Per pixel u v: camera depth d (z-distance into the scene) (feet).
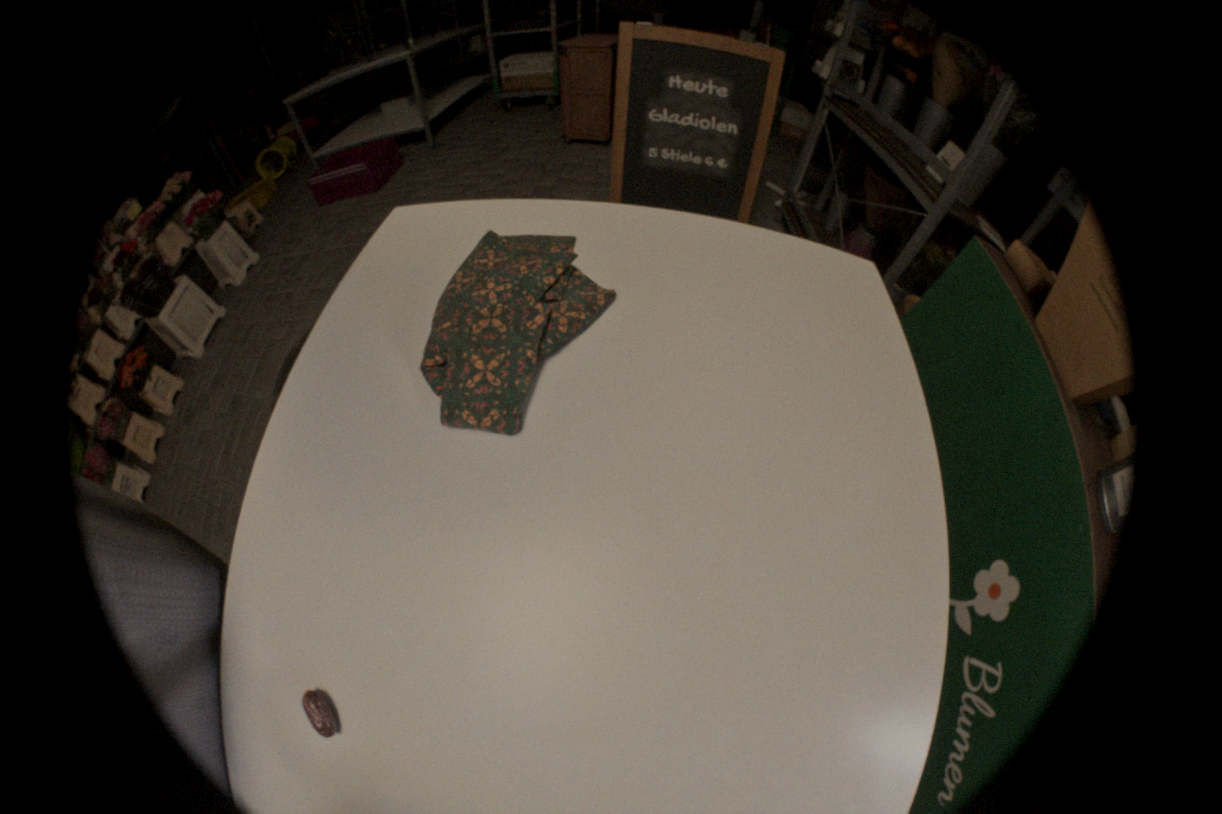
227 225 4.129
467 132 7.184
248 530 0.793
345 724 0.585
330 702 0.608
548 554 0.840
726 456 0.954
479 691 0.682
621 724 0.659
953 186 1.589
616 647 0.746
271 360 4.100
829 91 3.048
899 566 0.803
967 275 1.301
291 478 0.883
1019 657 0.620
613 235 1.328
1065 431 0.678
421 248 1.308
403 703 0.645
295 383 1.029
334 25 8.027
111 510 0.403
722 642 0.748
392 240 1.346
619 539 0.859
